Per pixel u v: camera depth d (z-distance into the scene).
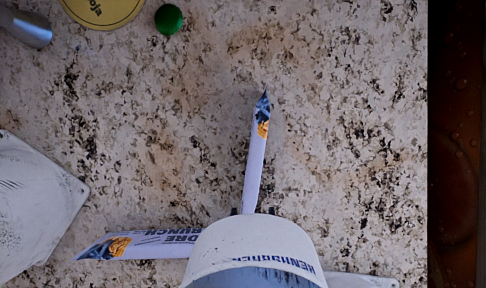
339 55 0.272
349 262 0.305
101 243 0.276
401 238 0.300
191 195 0.298
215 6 0.268
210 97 0.282
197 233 0.276
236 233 0.127
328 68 0.275
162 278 0.314
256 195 0.242
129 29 0.274
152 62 0.278
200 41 0.274
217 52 0.275
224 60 0.276
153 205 0.301
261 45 0.273
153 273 0.314
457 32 0.313
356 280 0.292
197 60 0.277
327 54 0.273
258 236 0.124
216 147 0.290
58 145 0.294
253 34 0.272
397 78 0.274
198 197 0.298
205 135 0.288
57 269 0.316
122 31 0.274
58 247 0.312
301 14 0.268
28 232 0.245
